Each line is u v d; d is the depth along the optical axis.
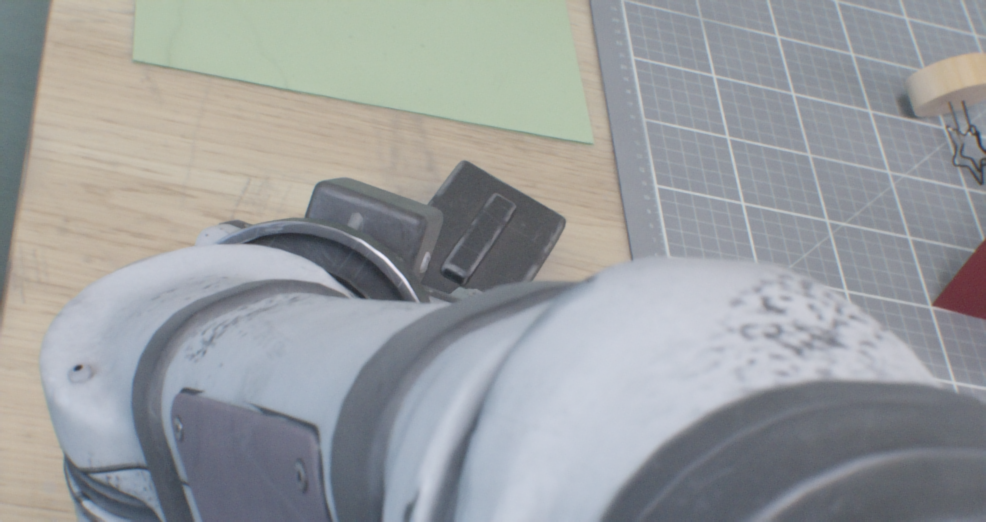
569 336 0.154
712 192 0.904
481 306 0.189
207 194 0.786
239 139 0.816
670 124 0.930
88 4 0.843
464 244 0.776
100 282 0.348
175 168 0.790
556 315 0.158
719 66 0.981
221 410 0.248
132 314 0.328
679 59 0.972
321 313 0.255
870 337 0.156
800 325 0.154
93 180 0.768
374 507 0.181
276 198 0.799
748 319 0.153
